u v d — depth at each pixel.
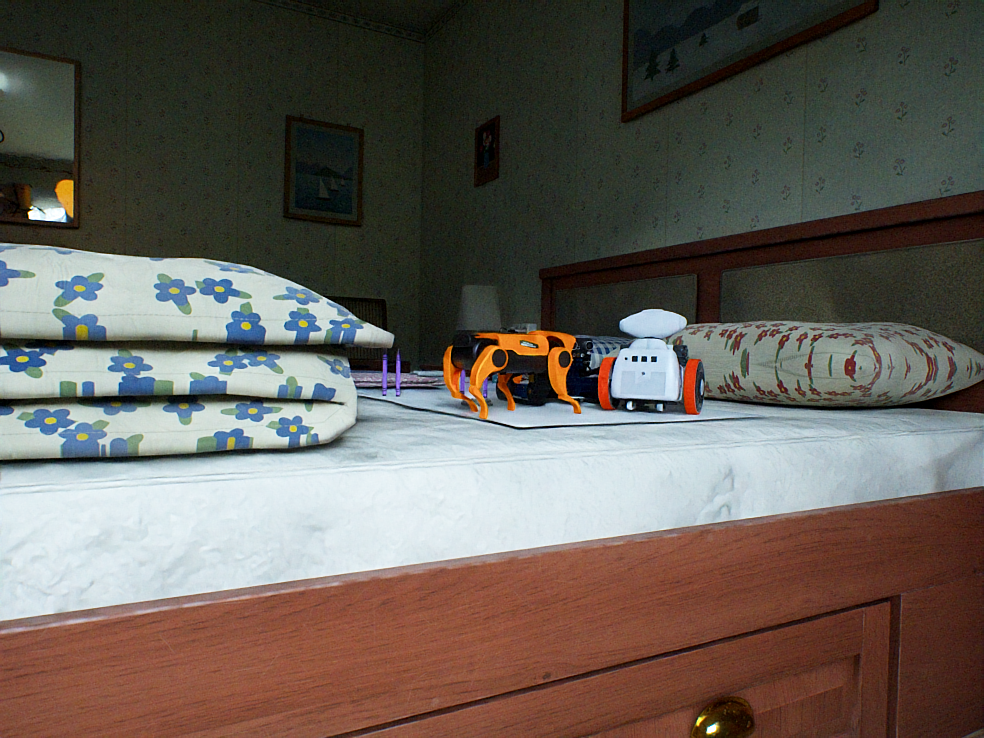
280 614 0.575
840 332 1.246
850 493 0.979
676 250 2.204
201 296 0.596
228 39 3.654
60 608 0.524
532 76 3.092
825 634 0.918
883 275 1.599
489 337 0.984
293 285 0.657
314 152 3.871
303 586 0.586
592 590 0.730
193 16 3.570
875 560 0.966
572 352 1.206
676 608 0.788
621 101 2.543
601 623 0.737
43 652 0.496
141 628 0.526
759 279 1.913
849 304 1.677
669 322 1.070
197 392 0.586
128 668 0.522
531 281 3.086
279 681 0.577
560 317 2.780
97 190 3.389
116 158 3.424
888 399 1.288
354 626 0.606
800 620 0.904
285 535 0.603
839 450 0.971
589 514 0.760
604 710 0.743
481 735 0.671
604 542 0.743
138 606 0.533
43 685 0.496
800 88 1.875
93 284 0.568
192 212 3.596
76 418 0.554
